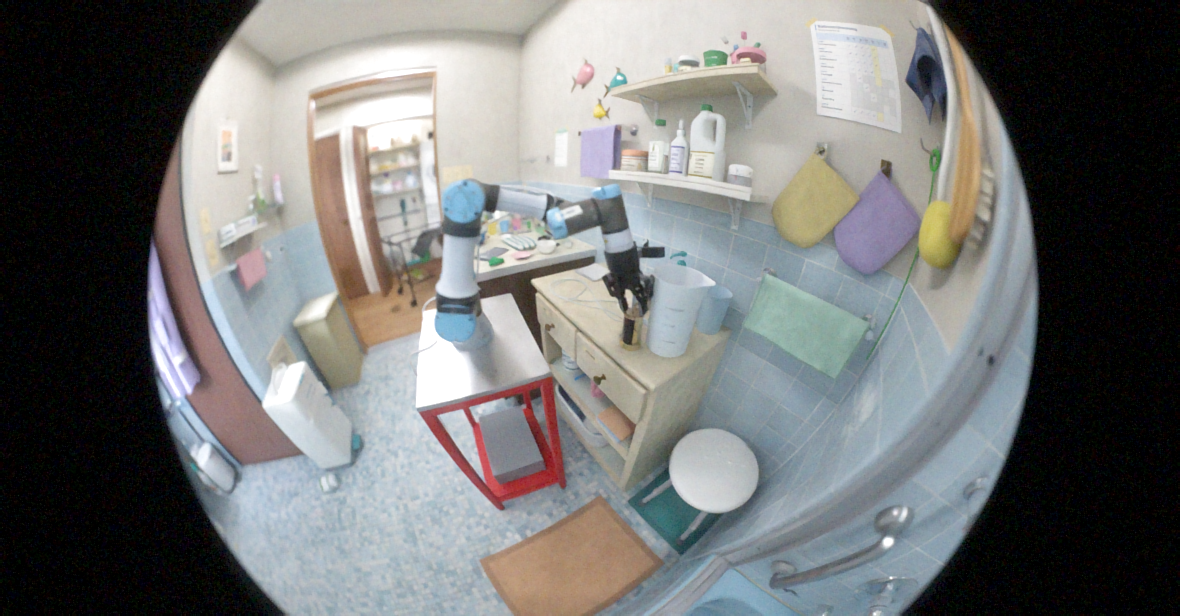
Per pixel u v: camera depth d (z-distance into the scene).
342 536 0.427
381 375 1.412
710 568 0.392
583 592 0.521
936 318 0.135
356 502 0.620
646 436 0.671
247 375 0.413
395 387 1.347
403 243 3.262
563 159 1.265
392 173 2.742
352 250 2.162
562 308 0.819
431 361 0.569
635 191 0.923
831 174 0.361
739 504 0.516
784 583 0.188
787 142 0.441
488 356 0.608
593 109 0.964
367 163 1.915
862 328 0.347
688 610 0.287
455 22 0.899
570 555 0.665
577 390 1.056
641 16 0.577
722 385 0.798
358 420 1.045
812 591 0.159
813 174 0.398
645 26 0.590
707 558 0.429
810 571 0.158
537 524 0.784
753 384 0.691
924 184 0.188
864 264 0.351
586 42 0.837
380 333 1.830
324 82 0.638
